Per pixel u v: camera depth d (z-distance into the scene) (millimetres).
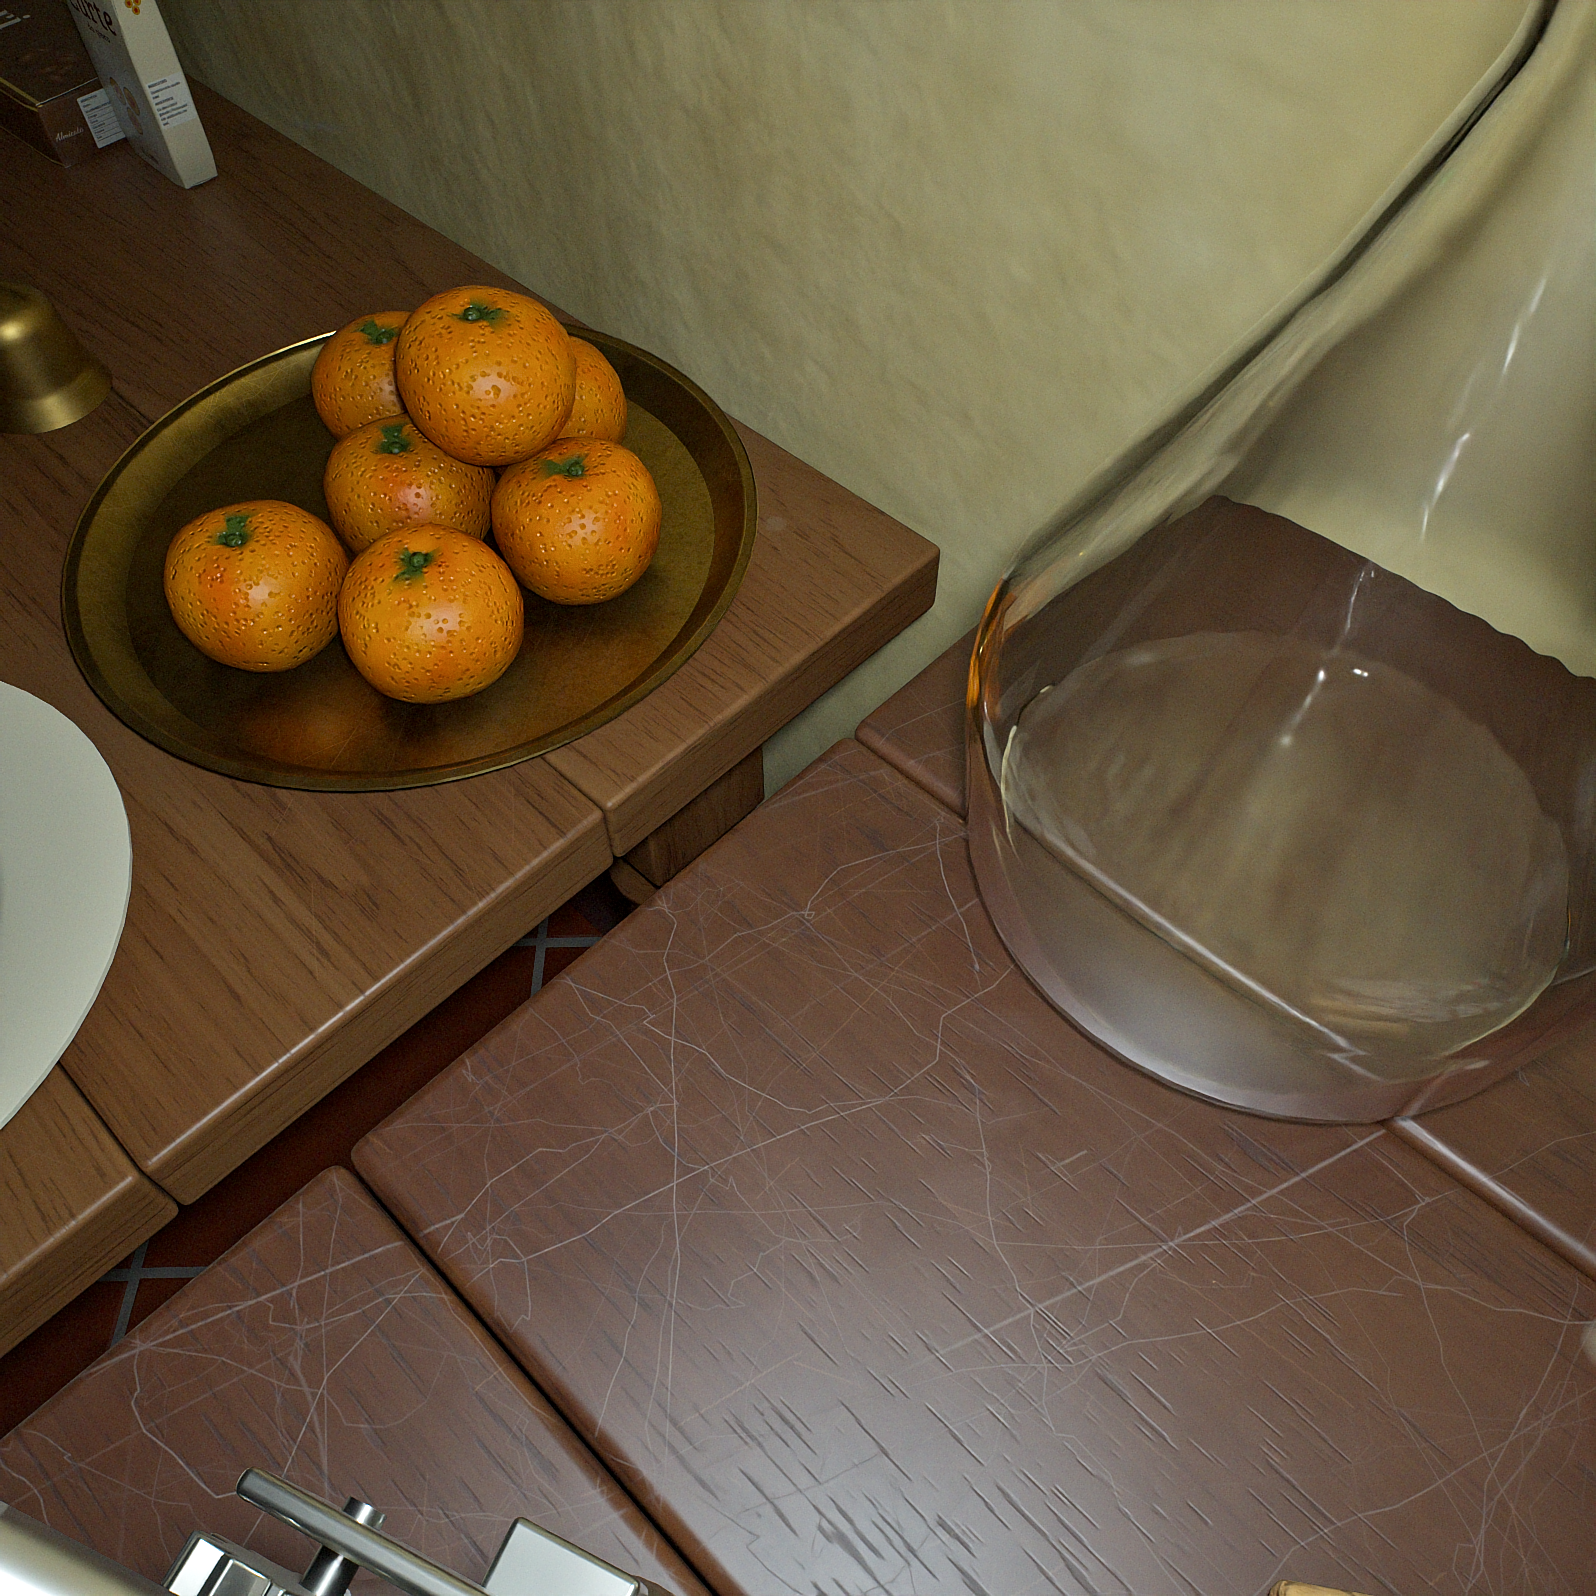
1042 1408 231
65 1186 348
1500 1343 237
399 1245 250
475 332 415
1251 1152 258
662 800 442
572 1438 231
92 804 381
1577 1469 225
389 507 440
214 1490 225
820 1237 249
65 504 507
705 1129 262
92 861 370
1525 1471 225
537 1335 239
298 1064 374
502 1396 233
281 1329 240
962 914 291
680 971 283
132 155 660
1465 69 288
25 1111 361
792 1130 262
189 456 513
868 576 479
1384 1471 225
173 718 432
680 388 521
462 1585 122
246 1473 128
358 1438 230
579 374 471
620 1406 232
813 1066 270
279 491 504
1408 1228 249
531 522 432
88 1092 364
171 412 514
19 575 484
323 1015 377
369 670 416
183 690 445
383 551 416
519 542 437
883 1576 217
